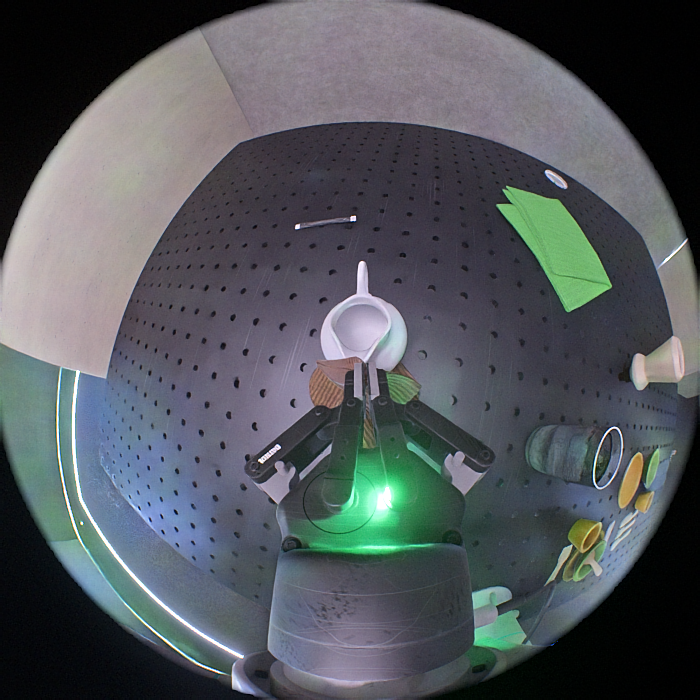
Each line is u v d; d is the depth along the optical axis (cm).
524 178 34.2
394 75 38.9
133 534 91.2
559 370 24.0
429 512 7.1
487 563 18.4
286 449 10.4
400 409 12.7
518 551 17.7
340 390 28.2
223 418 30.0
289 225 37.5
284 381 30.0
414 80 39.3
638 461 12.9
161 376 34.1
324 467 9.6
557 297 26.5
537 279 27.9
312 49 27.0
